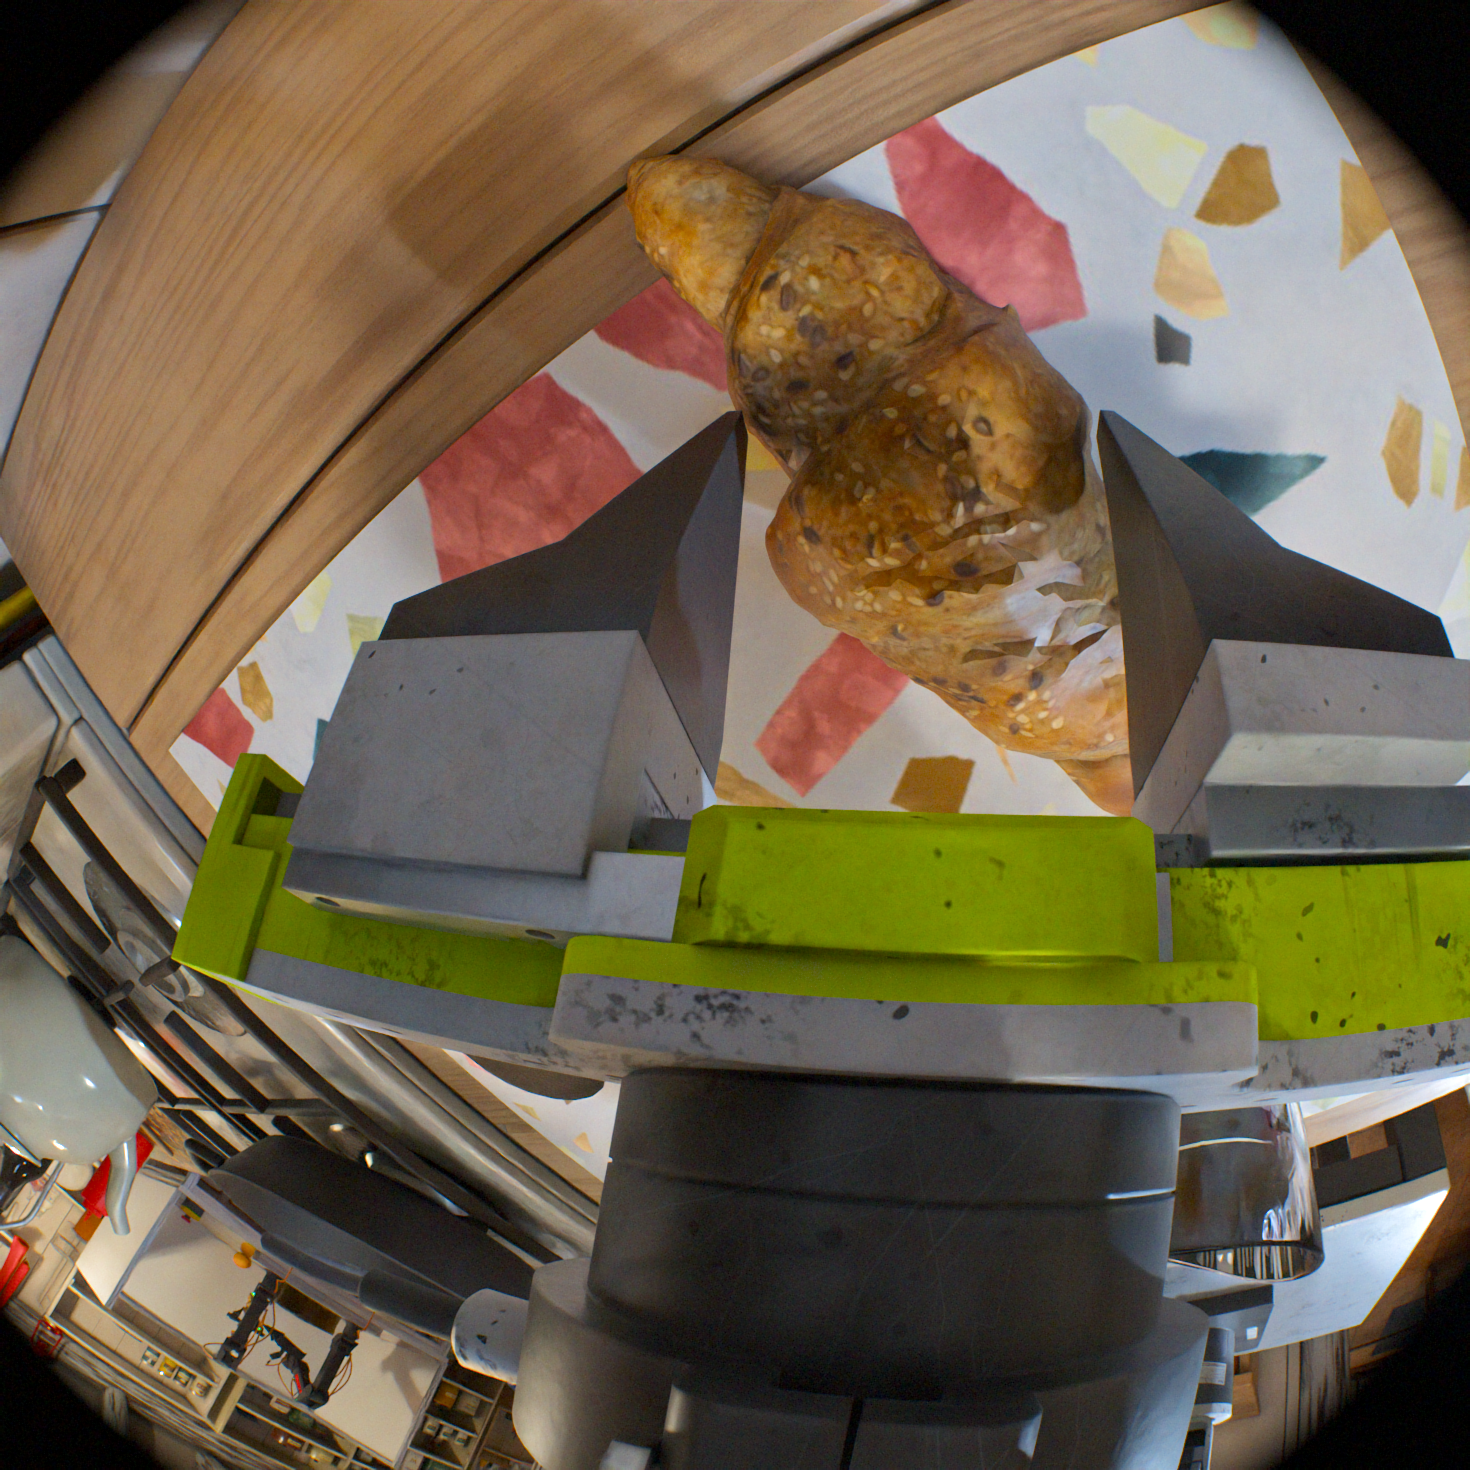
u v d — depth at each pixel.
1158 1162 0.051
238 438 0.194
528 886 0.075
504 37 0.119
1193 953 0.067
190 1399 2.320
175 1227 2.427
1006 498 0.112
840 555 0.125
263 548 0.215
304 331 0.171
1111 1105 0.051
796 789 0.209
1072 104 0.104
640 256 0.145
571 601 0.094
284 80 0.129
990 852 0.054
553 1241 0.473
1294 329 0.113
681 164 0.112
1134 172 0.108
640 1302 0.051
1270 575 0.077
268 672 0.240
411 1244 0.358
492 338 0.163
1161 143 0.102
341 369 0.175
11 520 0.244
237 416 0.190
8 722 0.265
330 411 0.183
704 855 0.060
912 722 0.189
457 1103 0.405
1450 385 0.104
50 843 0.391
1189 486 0.093
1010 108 0.108
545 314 0.157
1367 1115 0.226
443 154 0.138
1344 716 0.063
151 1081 0.489
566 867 0.074
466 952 0.083
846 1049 0.051
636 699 0.086
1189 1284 0.345
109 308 0.177
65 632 0.271
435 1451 3.227
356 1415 2.288
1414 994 0.057
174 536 0.221
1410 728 0.060
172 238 0.160
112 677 0.275
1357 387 0.114
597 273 0.149
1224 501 0.090
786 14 0.107
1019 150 0.113
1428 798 0.065
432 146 0.137
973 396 0.106
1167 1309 0.055
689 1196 0.053
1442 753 0.060
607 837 0.079
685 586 0.101
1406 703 0.062
